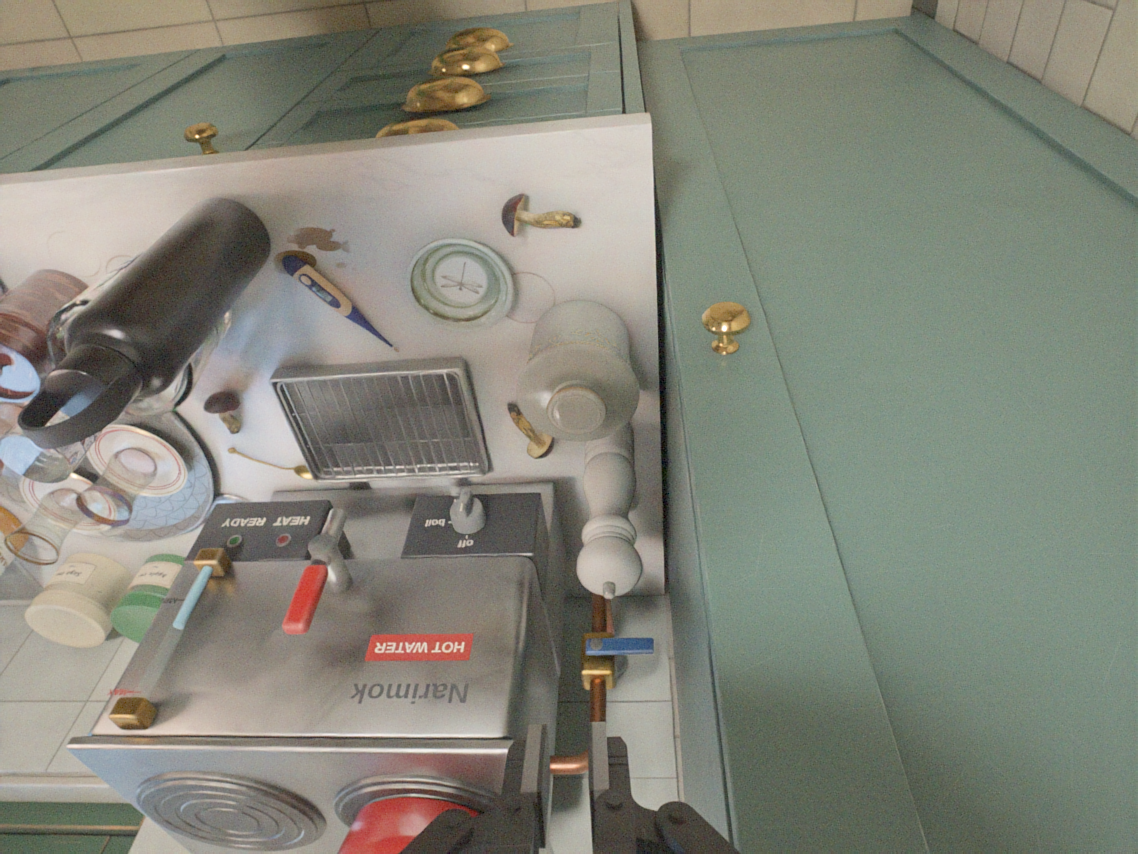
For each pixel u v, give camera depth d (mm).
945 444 433
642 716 817
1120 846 262
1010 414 447
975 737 298
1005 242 612
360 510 811
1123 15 745
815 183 745
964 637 334
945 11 1151
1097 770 283
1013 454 420
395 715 528
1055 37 863
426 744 504
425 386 715
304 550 671
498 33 981
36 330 621
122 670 937
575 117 718
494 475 817
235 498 858
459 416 757
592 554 610
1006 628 335
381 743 508
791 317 557
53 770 838
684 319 556
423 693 540
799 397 482
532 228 621
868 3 1285
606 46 935
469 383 727
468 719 520
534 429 770
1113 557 358
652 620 915
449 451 791
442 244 610
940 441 435
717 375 497
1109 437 422
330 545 593
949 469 417
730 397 477
